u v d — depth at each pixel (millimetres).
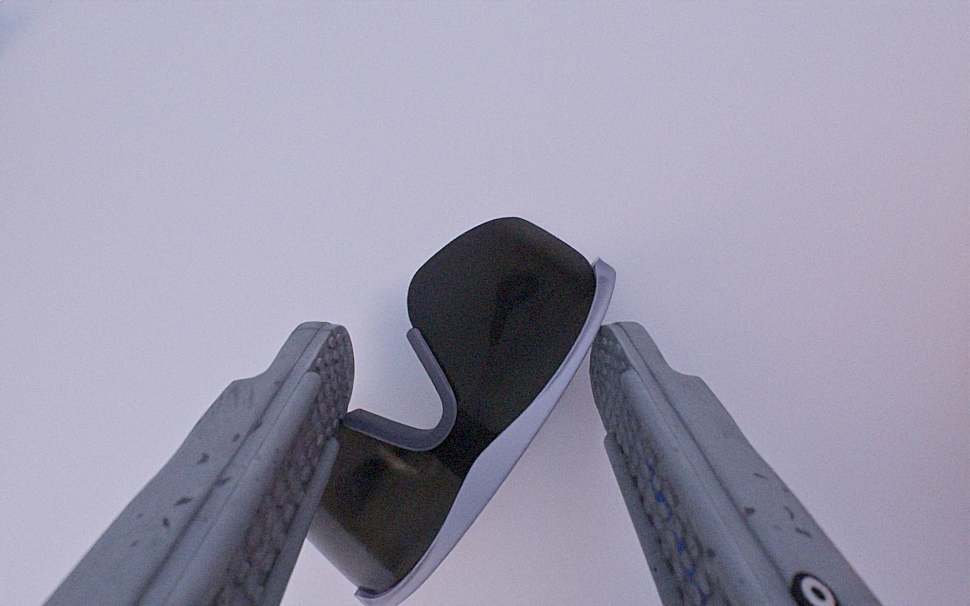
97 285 141
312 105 145
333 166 141
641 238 132
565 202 135
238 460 59
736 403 124
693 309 128
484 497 87
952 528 116
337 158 142
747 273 128
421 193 138
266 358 134
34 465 135
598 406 106
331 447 87
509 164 138
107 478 133
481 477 88
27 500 133
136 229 143
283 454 64
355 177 140
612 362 94
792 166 132
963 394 120
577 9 143
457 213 137
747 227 130
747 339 126
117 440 134
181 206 143
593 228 133
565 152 137
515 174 137
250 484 56
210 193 143
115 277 141
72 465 134
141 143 147
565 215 134
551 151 137
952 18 135
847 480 119
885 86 133
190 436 62
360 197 139
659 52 139
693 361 126
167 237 142
